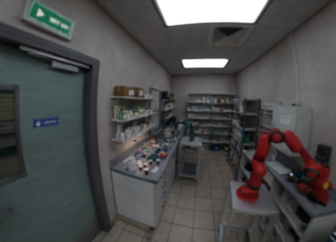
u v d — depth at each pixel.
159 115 2.817
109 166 1.138
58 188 0.613
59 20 0.539
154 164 1.325
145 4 0.928
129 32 1.420
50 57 0.582
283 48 1.211
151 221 1.016
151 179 1.027
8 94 0.870
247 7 0.855
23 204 0.353
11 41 0.331
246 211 0.649
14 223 0.263
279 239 0.607
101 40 0.996
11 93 0.906
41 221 0.414
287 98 1.197
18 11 0.316
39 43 0.468
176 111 3.968
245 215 1.155
